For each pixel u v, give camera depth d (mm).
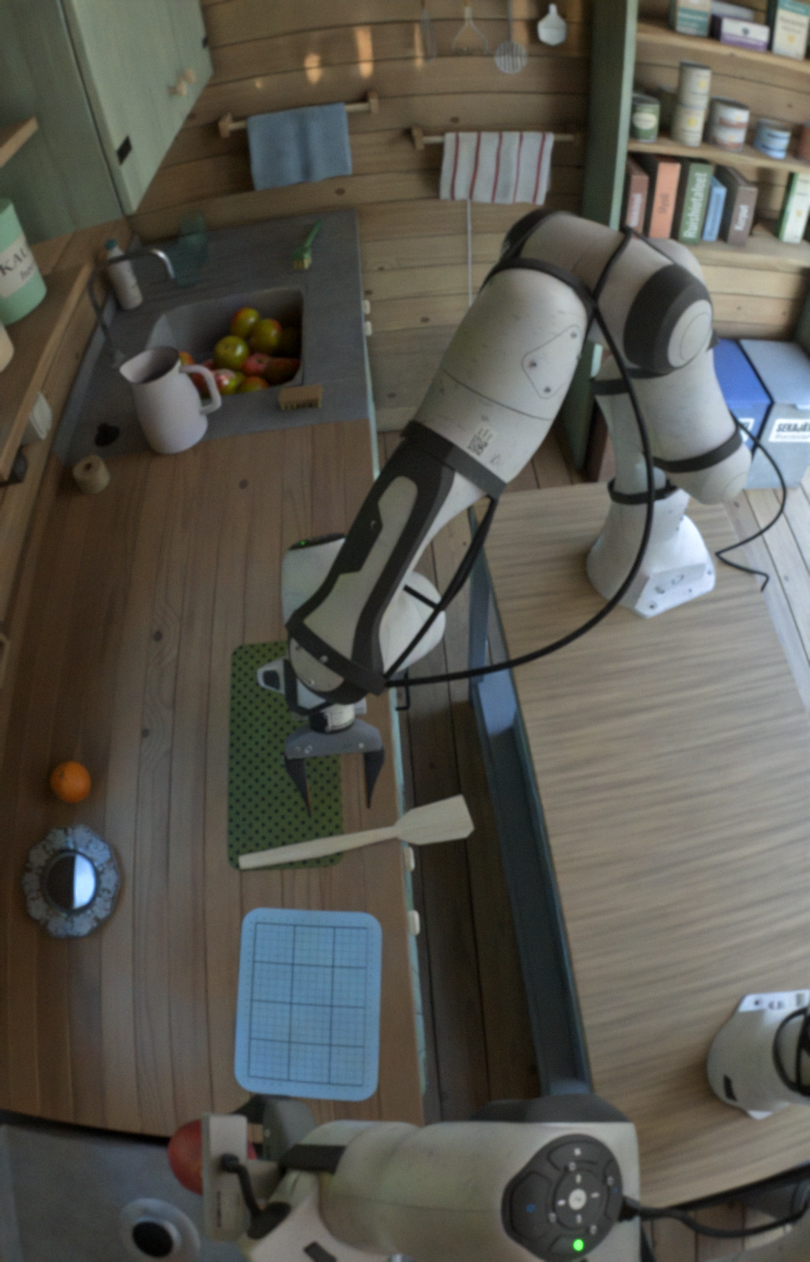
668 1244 1178
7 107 661
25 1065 754
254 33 1215
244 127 1385
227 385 1415
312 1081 748
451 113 1462
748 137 1391
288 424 1275
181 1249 621
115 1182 671
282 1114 400
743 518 2191
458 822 902
